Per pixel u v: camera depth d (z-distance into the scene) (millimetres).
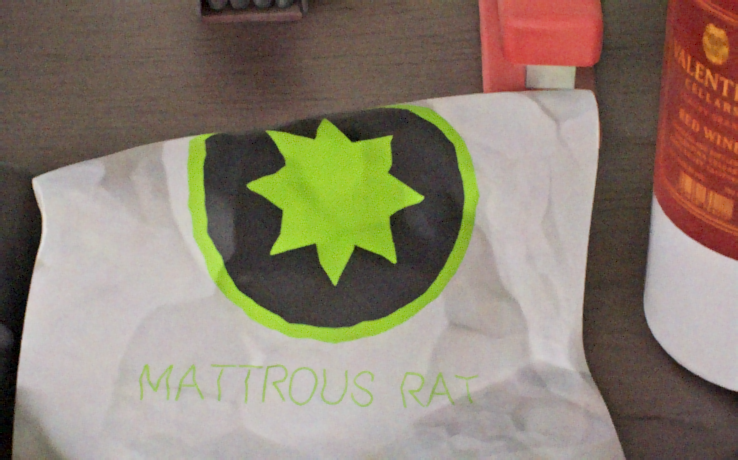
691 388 595
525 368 597
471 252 584
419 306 579
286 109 712
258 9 761
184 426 567
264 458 566
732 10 527
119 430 563
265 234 559
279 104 714
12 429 576
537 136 592
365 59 740
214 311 560
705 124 552
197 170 553
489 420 575
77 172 546
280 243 561
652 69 738
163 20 759
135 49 742
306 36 752
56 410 559
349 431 575
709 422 583
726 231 563
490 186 585
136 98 716
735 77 536
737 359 584
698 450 574
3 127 699
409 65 737
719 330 582
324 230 565
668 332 599
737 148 547
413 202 575
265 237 559
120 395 562
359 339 573
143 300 553
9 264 565
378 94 721
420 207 576
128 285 550
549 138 593
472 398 588
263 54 741
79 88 720
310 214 564
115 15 761
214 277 557
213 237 554
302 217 563
